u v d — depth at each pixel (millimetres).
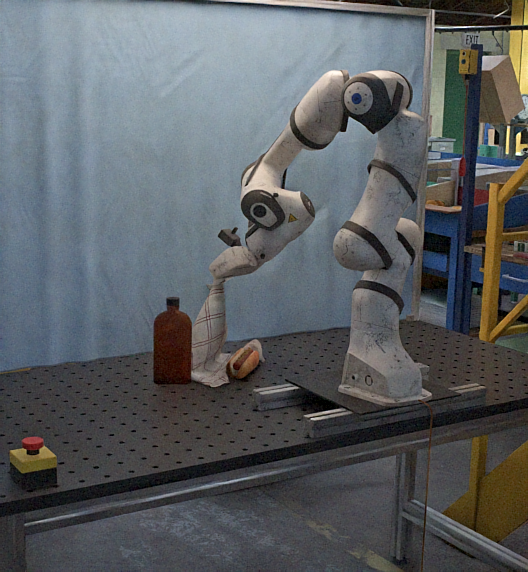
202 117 2773
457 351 2913
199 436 2174
